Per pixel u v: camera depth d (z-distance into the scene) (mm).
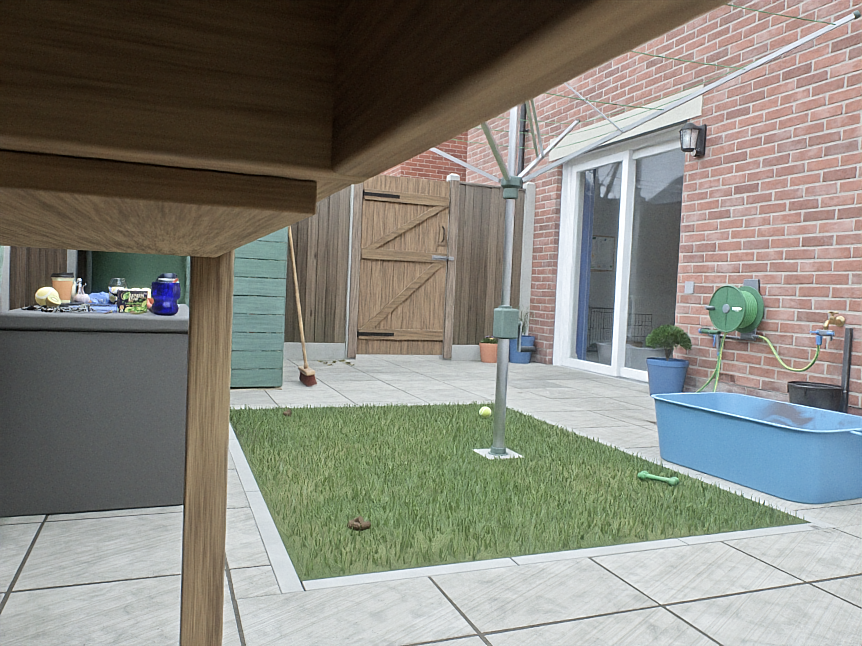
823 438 2350
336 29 223
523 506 2228
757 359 4410
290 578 1604
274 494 2238
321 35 224
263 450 2820
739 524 2143
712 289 4787
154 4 206
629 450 3025
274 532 1896
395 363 6358
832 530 2129
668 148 5516
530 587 1615
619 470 2751
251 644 1306
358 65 196
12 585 1512
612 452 3068
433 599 1529
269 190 239
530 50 105
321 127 226
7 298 2265
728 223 4667
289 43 221
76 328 1945
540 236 7014
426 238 6706
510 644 1352
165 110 209
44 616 1380
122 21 203
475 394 4650
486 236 6993
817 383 3902
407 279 6659
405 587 1584
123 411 2013
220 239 415
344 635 1355
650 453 3091
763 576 1745
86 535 1817
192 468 748
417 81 149
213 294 746
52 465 1953
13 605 1420
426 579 1633
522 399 4509
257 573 1626
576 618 1475
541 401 4456
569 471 2701
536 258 7075
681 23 92
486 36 116
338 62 220
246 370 4380
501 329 2880
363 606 1481
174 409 2064
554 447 3117
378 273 6548
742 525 2135
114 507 2019
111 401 1999
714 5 86
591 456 2959
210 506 758
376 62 179
